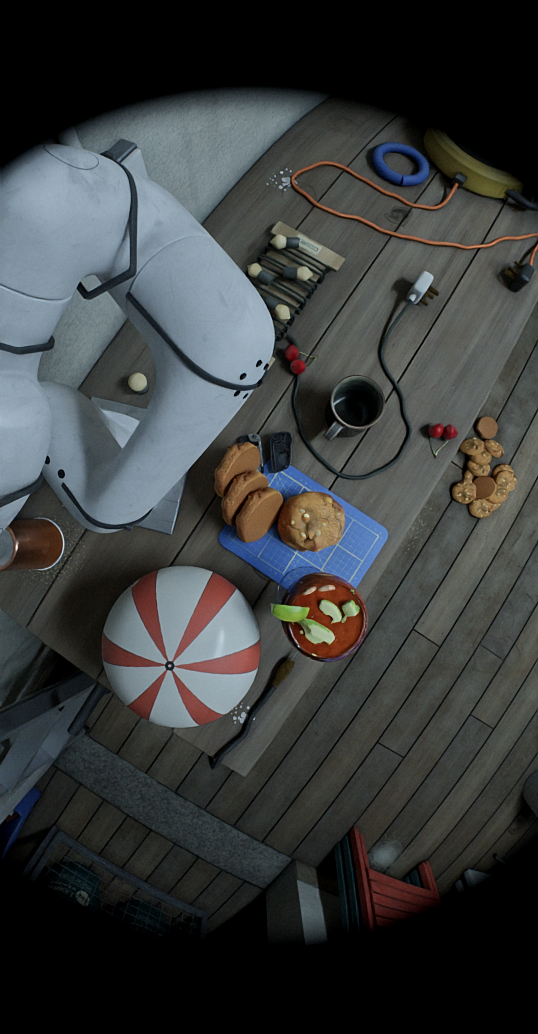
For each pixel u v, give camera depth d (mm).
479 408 630
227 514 545
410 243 641
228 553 620
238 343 217
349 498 624
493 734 1455
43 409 236
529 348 1514
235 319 212
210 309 209
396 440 628
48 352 517
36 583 617
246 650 477
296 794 1445
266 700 602
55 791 1441
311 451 624
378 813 1443
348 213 643
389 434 628
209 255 214
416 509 624
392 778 1448
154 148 430
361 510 623
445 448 627
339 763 1451
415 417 629
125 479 288
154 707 453
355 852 1318
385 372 629
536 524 1487
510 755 1452
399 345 634
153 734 1453
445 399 631
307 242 619
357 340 634
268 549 617
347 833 1440
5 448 218
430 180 649
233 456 529
